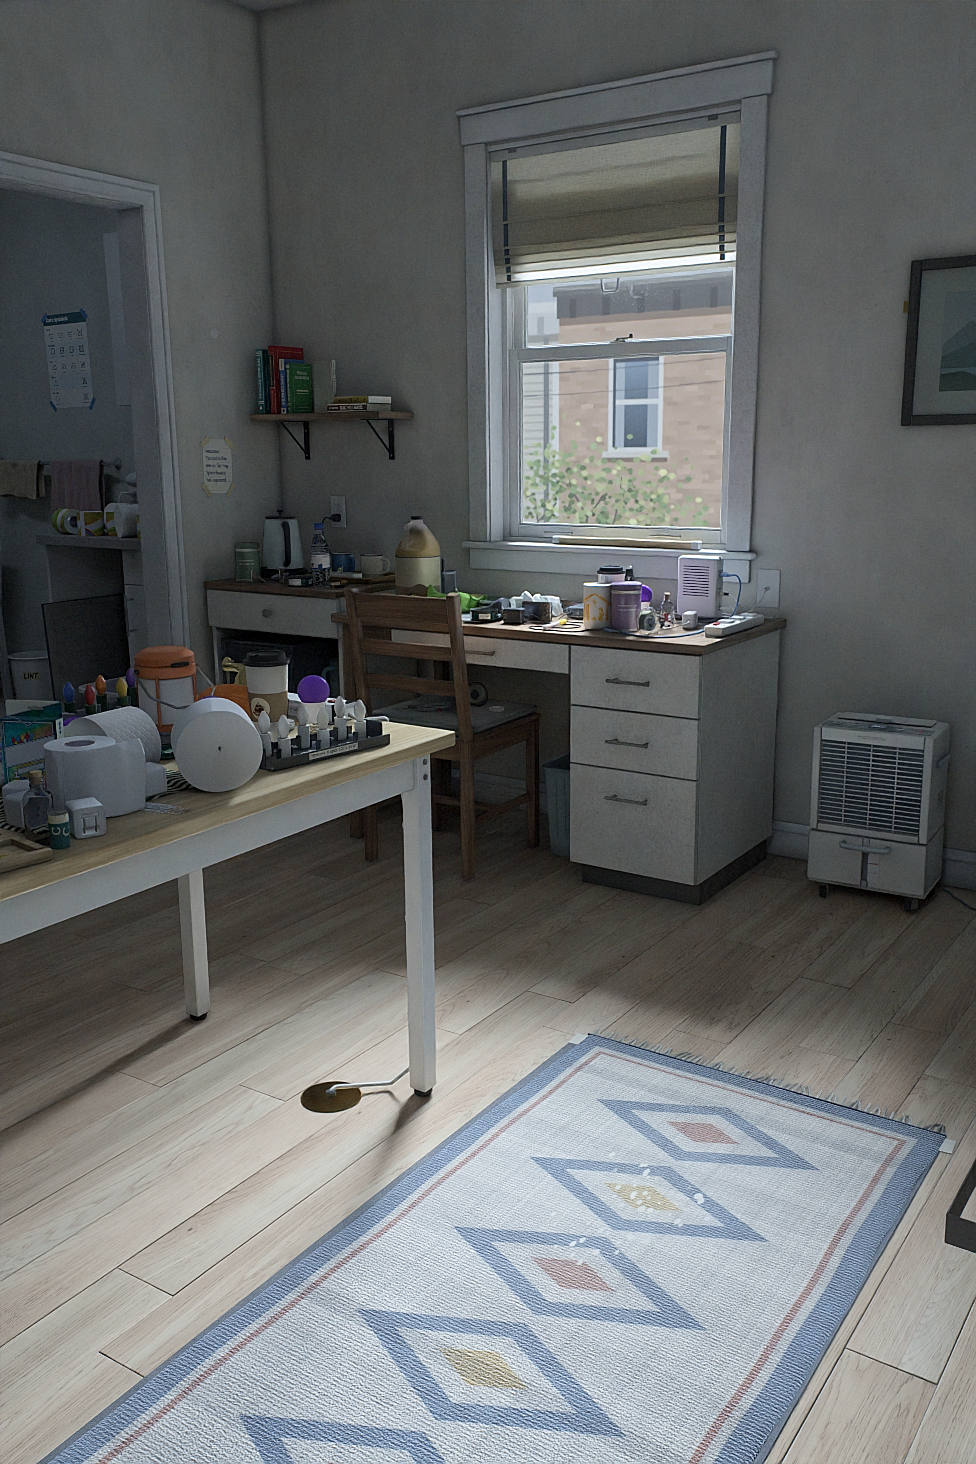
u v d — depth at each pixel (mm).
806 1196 2193
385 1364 1807
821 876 3589
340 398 4429
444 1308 1920
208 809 1911
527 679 4404
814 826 3572
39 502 6292
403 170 4306
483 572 4424
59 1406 1750
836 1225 2112
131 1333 1886
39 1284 1998
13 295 6111
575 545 4192
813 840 3580
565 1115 2457
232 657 4585
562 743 4372
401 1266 2017
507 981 3077
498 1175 2260
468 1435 1680
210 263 4461
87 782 1840
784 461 3758
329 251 4538
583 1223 2120
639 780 3527
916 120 3398
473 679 4532
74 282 5864
